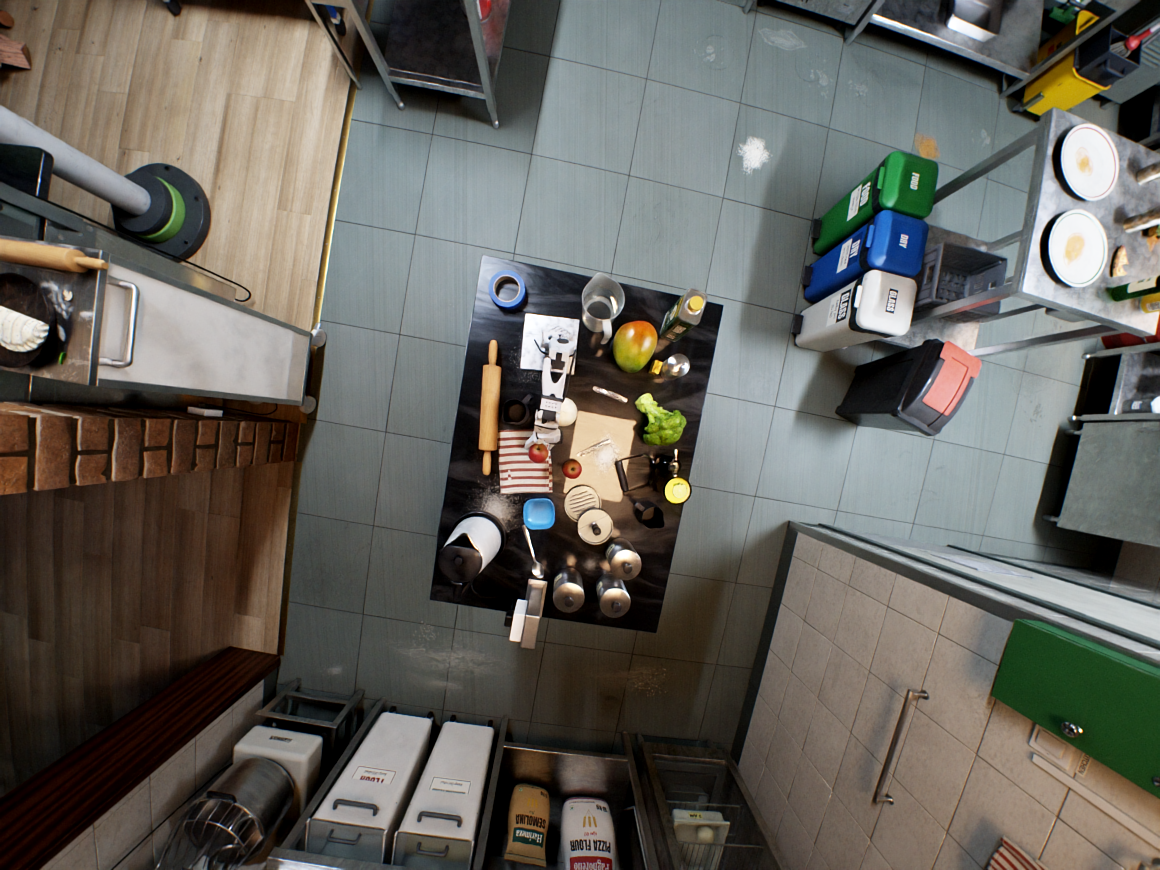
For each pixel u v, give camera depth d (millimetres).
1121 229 1134
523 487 1096
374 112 1767
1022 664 876
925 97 1901
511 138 1815
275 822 1399
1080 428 2131
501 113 1801
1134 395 1895
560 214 1862
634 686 2117
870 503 2093
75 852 1030
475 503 1101
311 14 1705
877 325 1503
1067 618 962
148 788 1287
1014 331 2049
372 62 1744
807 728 1649
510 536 1116
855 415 1898
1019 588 1266
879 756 1287
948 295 1771
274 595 1959
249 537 1924
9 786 1976
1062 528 2186
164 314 1054
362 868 1210
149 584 1916
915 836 1103
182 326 1115
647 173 1865
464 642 2039
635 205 1877
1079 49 1586
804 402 2018
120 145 1707
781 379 2000
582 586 1058
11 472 824
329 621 1989
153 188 1611
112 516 1872
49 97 1659
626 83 1819
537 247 1871
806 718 1667
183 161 1735
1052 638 828
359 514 1944
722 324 1956
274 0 1687
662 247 1904
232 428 1482
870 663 1405
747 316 1959
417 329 1876
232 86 1715
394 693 2045
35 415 864
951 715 1088
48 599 1891
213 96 1714
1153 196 1130
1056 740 828
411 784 1682
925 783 1115
